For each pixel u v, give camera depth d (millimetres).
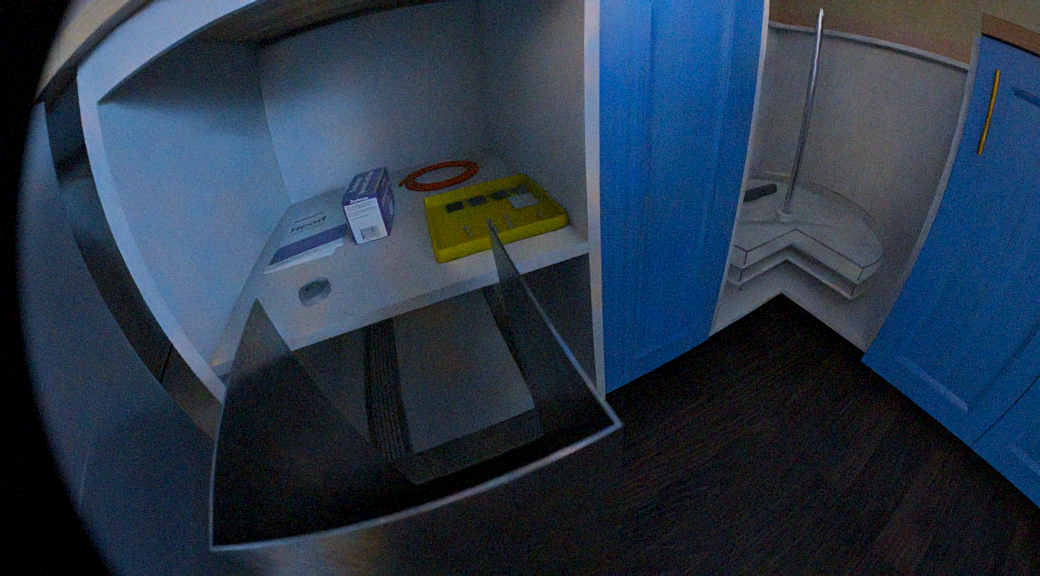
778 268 1064
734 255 870
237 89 334
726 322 862
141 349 231
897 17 795
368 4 487
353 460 281
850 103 1076
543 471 141
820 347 900
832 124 1174
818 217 1078
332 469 226
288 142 539
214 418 282
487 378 693
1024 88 280
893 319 649
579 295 565
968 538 335
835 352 880
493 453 535
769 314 1024
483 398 649
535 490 148
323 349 601
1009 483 392
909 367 626
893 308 645
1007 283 401
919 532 403
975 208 438
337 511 191
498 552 174
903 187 998
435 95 716
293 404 211
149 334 276
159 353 301
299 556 76
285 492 136
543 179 556
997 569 225
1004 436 390
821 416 709
